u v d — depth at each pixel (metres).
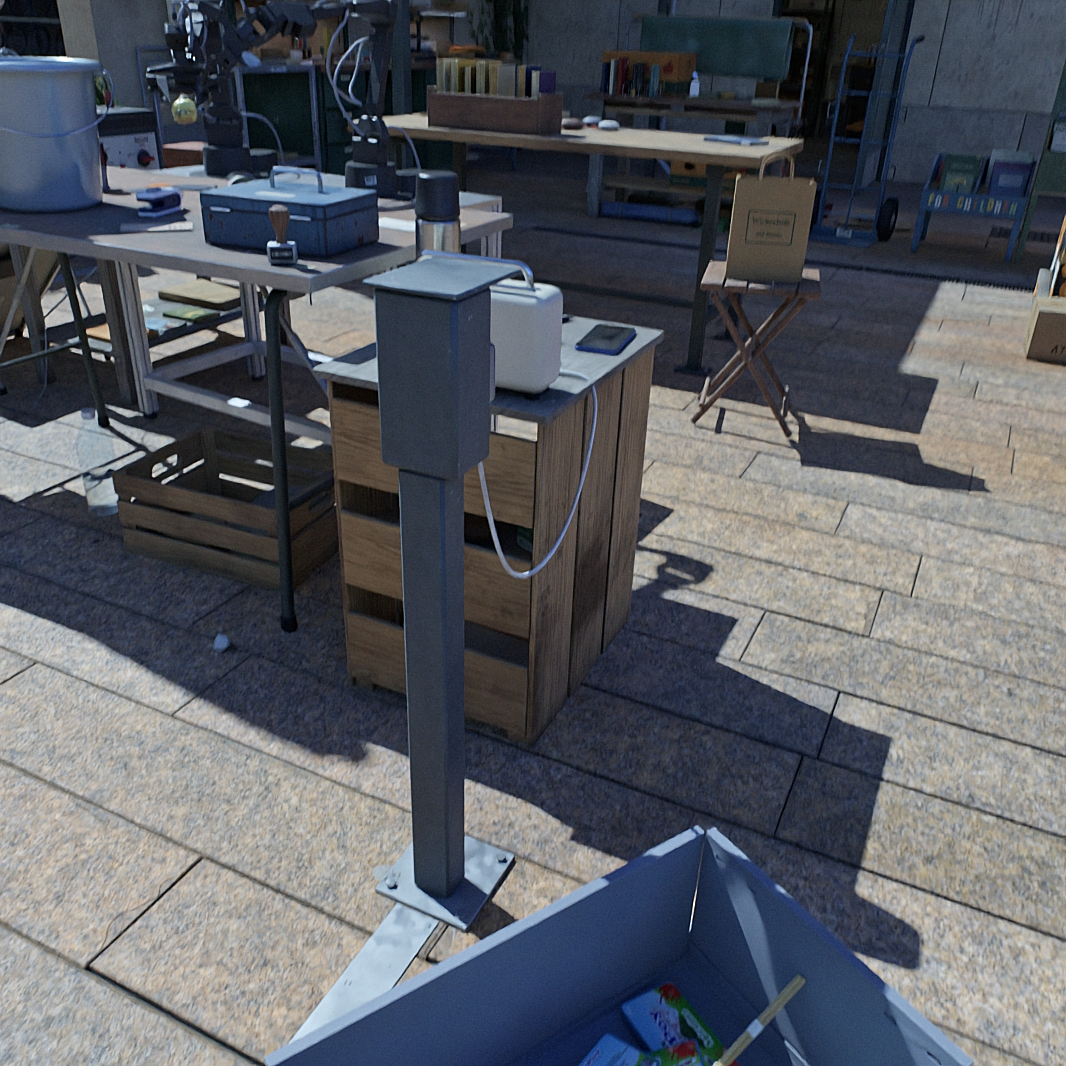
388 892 1.353
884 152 8.338
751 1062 1.135
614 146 3.233
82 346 2.728
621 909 1.103
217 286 3.579
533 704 1.591
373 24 2.306
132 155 2.929
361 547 1.610
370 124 2.350
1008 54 7.653
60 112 1.826
